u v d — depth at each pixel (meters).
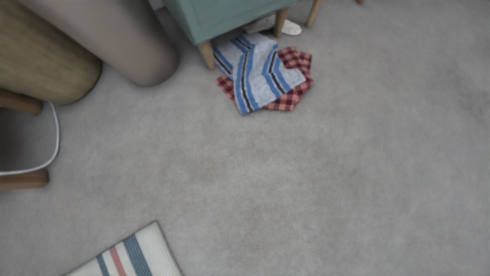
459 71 0.337
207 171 0.276
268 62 0.319
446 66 0.341
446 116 0.297
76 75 0.290
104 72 0.354
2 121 0.328
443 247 0.223
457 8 0.426
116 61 0.238
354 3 0.412
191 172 0.276
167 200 0.263
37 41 0.202
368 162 0.273
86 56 0.306
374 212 0.248
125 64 0.249
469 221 0.232
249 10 0.220
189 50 0.362
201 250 0.239
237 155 0.283
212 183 0.270
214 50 0.354
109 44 0.202
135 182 0.273
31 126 0.318
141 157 0.287
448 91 0.317
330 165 0.274
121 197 0.265
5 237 0.242
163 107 0.317
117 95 0.331
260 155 0.282
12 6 0.169
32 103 0.308
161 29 0.265
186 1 0.163
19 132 0.314
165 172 0.277
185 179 0.273
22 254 0.233
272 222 0.249
